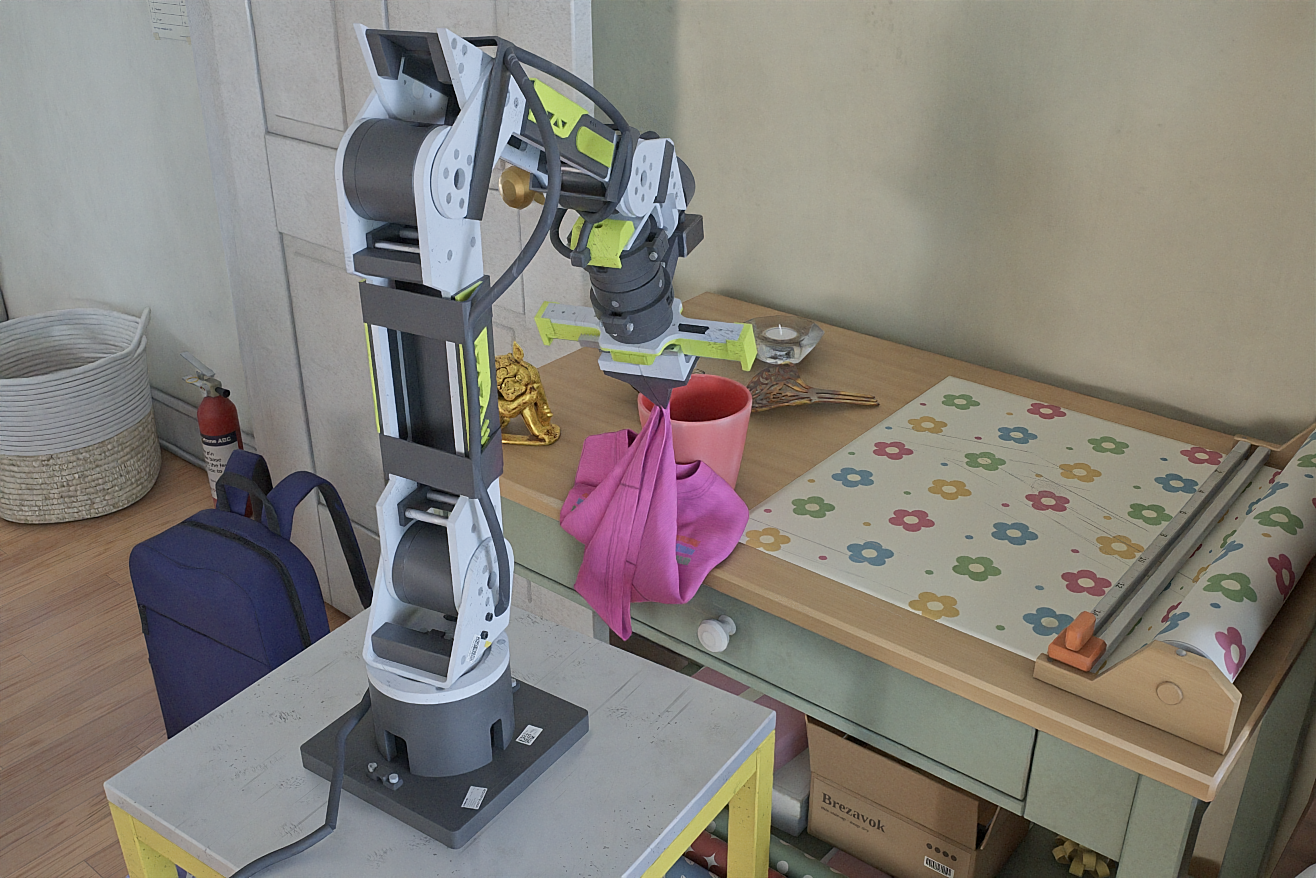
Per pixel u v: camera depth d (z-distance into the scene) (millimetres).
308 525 2314
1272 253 1250
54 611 2378
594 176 862
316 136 1882
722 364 1480
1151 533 1132
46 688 2168
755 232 1660
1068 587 1058
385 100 719
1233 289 1288
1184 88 1248
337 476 2184
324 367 2087
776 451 1284
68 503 2645
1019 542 1122
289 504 1802
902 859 1480
